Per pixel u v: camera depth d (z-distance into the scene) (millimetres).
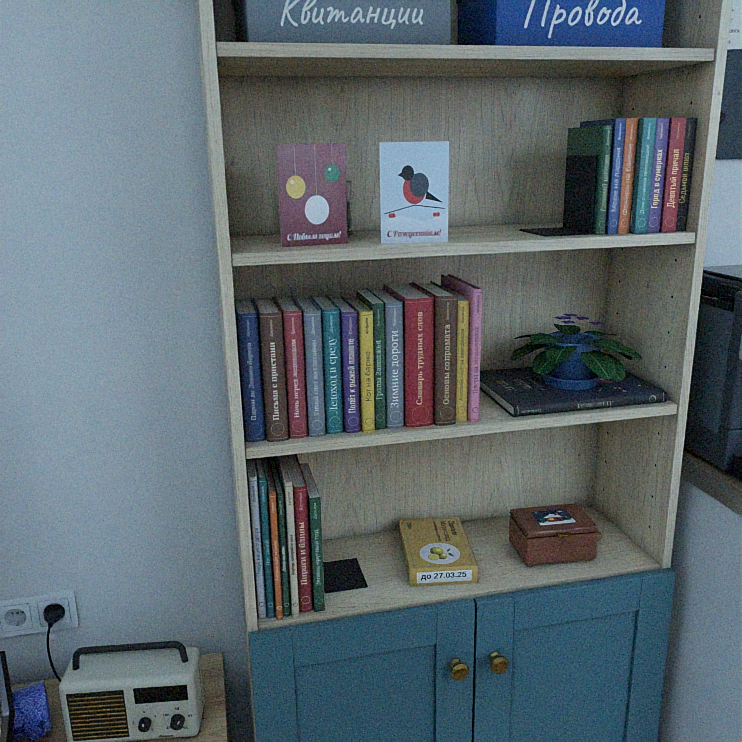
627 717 1442
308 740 1290
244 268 1311
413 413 1201
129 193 1271
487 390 1362
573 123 1374
